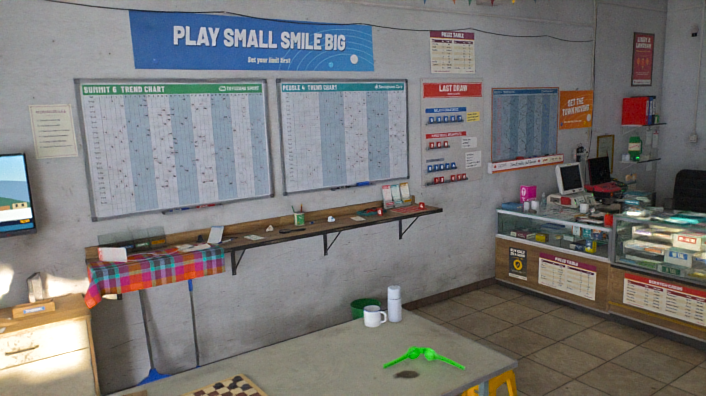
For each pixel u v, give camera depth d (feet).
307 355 7.638
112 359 10.919
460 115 15.470
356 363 7.343
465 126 15.801
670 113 21.922
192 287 11.326
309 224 12.736
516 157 17.237
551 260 15.475
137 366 11.228
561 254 15.166
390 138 14.224
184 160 11.181
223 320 12.210
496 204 17.089
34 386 8.896
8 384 8.675
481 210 16.719
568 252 14.965
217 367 7.378
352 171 13.659
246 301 12.480
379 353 7.616
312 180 13.017
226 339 12.314
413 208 14.174
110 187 10.428
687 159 21.610
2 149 9.391
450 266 16.247
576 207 16.601
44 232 9.927
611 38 19.542
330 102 13.023
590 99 19.189
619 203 17.529
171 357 11.623
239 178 11.931
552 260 15.446
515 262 16.604
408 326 8.514
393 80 14.018
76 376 9.250
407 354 7.303
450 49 15.093
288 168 12.600
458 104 15.523
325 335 8.292
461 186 16.072
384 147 14.148
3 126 9.356
